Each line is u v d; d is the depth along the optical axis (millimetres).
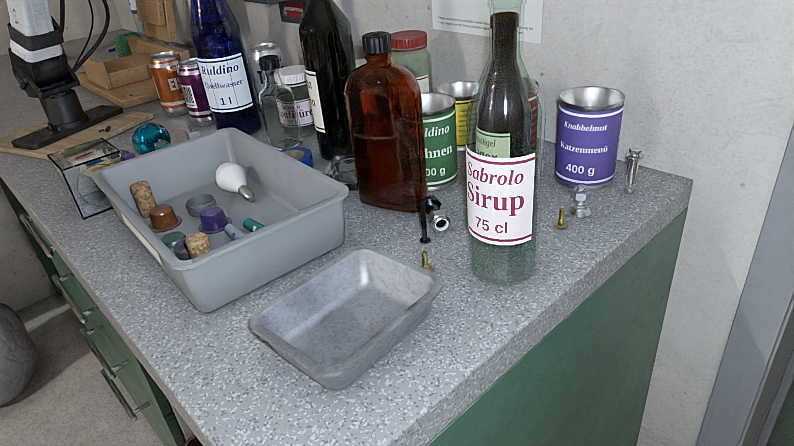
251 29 1350
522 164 473
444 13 877
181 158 767
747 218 664
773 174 622
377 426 413
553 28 748
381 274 544
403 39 827
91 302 1160
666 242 696
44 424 1620
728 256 701
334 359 473
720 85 624
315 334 503
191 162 777
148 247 602
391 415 421
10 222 2002
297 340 498
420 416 419
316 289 518
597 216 635
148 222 714
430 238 628
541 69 789
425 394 435
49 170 909
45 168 918
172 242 655
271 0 1064
